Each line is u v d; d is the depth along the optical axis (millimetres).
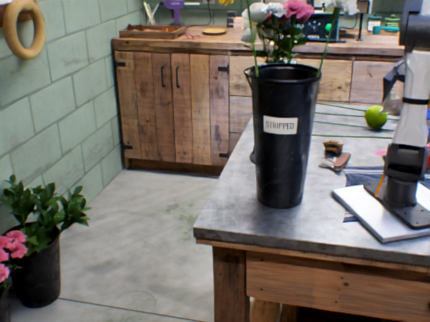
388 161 1047
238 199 1138
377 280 1004
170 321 2037
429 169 1271
